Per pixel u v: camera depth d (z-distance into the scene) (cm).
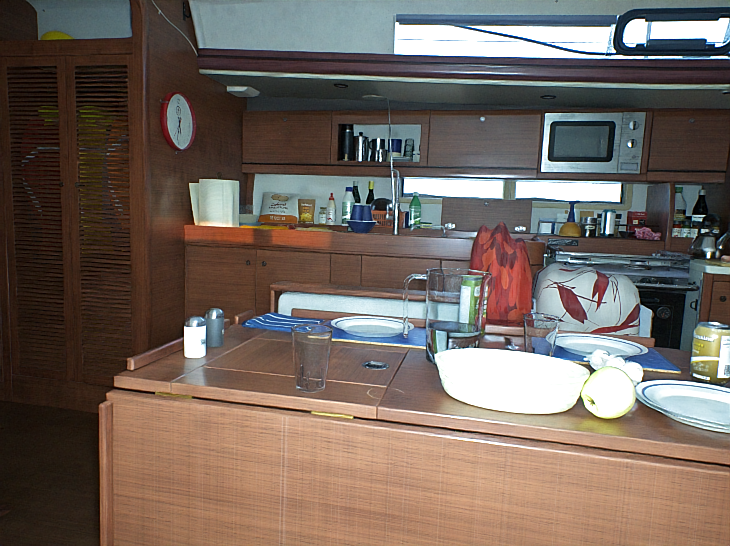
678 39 231.0
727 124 272.5
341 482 86.6
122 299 255.4
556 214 320.1
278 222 332.7
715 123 273.6
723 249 253.6
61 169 255.2
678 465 75.3
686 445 76.6
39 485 197.2
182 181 270.2
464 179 323.6
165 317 263.2
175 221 266.4
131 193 248.2
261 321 142.9
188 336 108.8
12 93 258.0
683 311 232.1
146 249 243.0
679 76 235.8
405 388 95.6
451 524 83.2
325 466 87.0
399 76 261.0
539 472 79.4
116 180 249.2
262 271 267.5
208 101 290.1
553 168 292.9
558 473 78.7
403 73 258.8
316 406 88.6
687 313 237.9
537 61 246.2
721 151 274.3
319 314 153.8
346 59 262.2
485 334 142.4
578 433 79.6
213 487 92.1
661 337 247.5
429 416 84.5
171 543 95.2
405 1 247.5
